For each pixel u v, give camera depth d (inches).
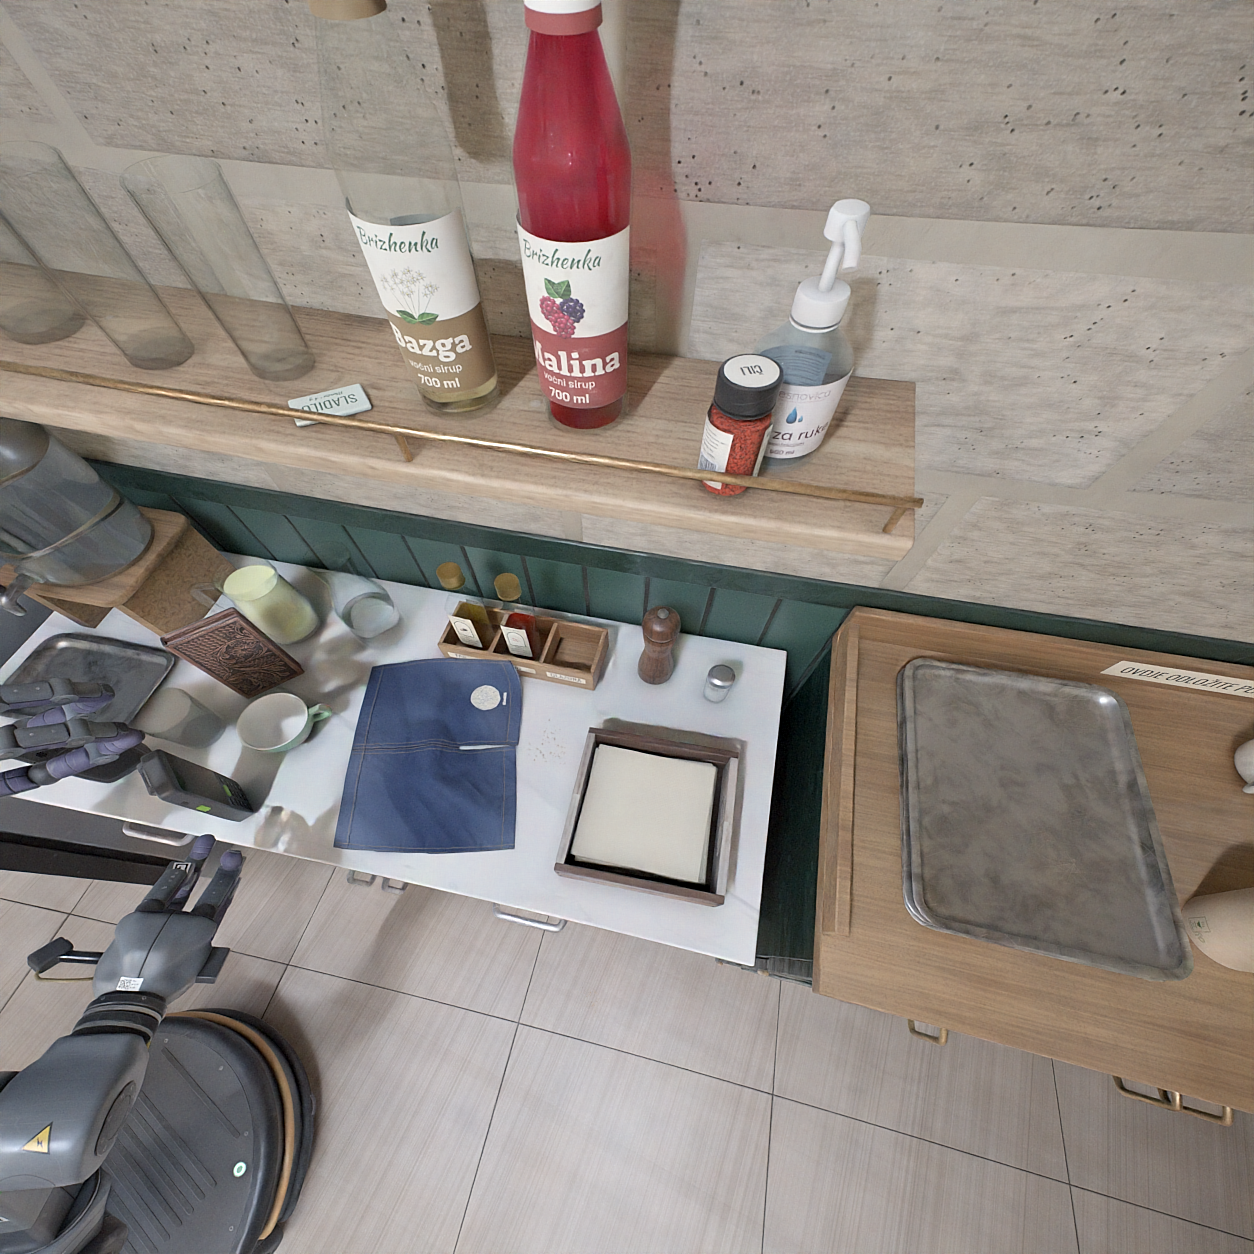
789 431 16.95
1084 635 30.64
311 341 22.28
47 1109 18.42
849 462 18.70
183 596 38.28
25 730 18.79
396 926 61.86
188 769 29.70
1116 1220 50.54
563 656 37.98
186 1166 45.01
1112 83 13.91
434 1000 58.53
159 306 23.39
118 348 22.03
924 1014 24.85
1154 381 19.32
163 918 22.76
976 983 25.40
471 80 16.25
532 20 11.72
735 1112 53.88
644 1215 50.67
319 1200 51.54
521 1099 54.56
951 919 25.46
